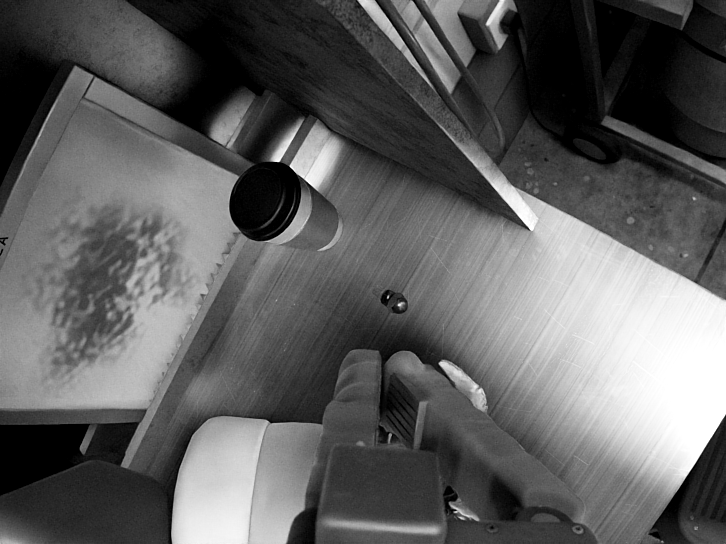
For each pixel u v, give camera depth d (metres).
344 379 0.262
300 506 0.317
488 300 0.427
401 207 0.478
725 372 0.337
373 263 0.479
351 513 0.121
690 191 1.159
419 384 0.260
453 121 0.281
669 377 0.354
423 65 0.680
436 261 0.453
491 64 1.085
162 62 0.472
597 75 0.969
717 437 0.872
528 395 0.398
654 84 1.100
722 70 0.781
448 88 1.001
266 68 0.386
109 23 0.410
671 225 1.167
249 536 0.312
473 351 0.424
